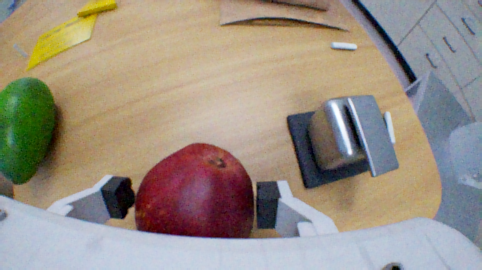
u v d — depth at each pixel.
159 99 0.166
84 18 0.200
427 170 0.159
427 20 0.787
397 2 0.936
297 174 0.153
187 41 0.187
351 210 0.146
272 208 0.086
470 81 0.655
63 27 0.196
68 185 0.139
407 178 0.156
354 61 0.191
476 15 0.465
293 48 0.190
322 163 0.136
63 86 0.168
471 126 0.334
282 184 0.094
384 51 1.221
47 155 0.144
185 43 0.186
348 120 0.113
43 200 0.131
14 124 0.094
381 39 1.262
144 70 0.175
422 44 0.901
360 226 0.142
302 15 0.199
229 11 0.197
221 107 0.166
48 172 0.140
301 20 0.204
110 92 0.167
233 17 0.193
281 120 0.165
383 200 0.149
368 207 0.147
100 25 0.196
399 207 0.147
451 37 0.679
